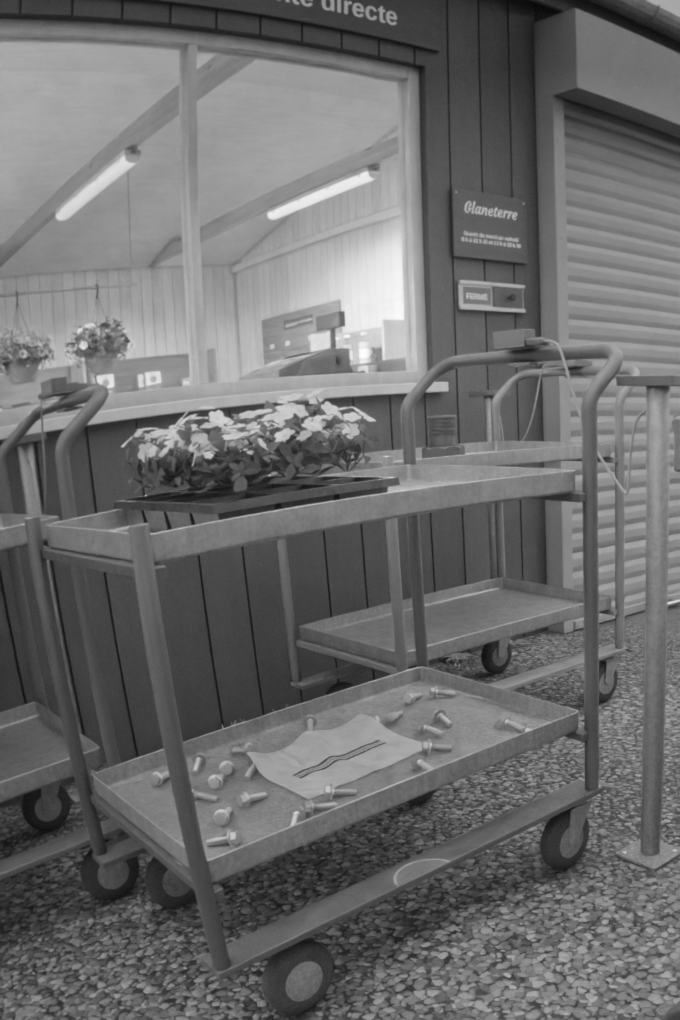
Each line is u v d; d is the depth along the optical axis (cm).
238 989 140.2
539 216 272.7
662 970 143.8
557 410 299.9
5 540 130.2
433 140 233.6
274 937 126.1
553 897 165.4
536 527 320.6
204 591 233.6
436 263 251.9
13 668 199.1
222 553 234.0
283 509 108.1
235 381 222.1
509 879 171.7
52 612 130.7
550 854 168.8
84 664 213.5
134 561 93.9
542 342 150.0
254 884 171.2
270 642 254.5
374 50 206.5
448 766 143.4
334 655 221.6
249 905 164.1
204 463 111.9
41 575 127.2
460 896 166.3
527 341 151.1
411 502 122.6
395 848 183.9
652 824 174.1
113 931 155.5
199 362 212.4
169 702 101.7
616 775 215.1
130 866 165.2
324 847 184.9
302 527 111.0
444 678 188.6
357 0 193.7
